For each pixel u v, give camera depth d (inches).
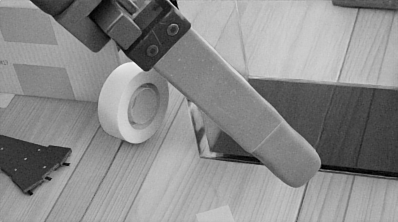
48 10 11.41
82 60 27.39
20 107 28.86
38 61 28.10
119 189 24.99
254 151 13.71
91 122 27.60
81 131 27.33
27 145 26.86
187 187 24.58
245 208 23.57
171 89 28.22
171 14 11.65
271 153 13.88
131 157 25.98
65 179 25.72
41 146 26.71
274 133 13.67
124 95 25.09
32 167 26.01
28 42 27.68
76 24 11.65
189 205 24.01
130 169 25.57
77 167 26.04
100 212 24.39
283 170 14.16
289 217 23.04
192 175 24.92
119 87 25.14
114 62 26.98
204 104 12.71
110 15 11.60
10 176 26.22
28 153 26.55
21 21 27.24
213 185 24.46
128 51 11.70
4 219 24.84
